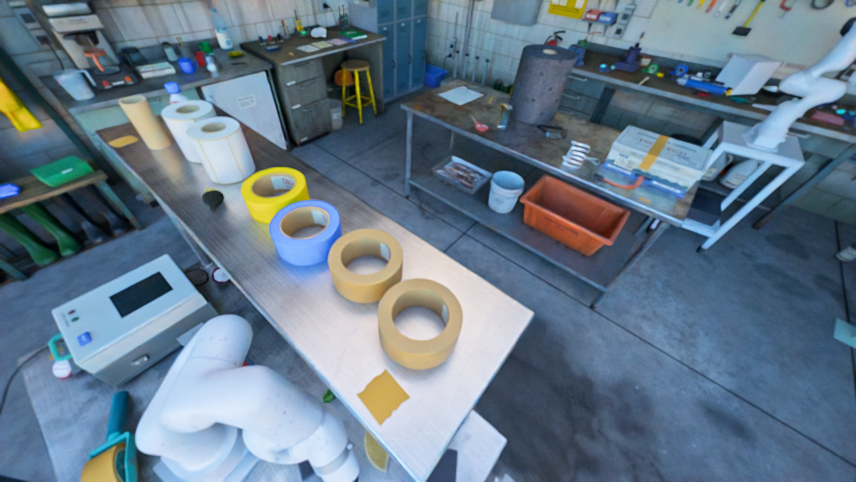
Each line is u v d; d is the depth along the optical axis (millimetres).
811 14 2407
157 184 651
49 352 931
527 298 2149
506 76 4104
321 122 3344
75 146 2519
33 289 2048
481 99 2329
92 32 2067
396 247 495
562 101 3195
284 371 912
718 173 2842
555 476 1473
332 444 593
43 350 924
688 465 1536
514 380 1764
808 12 2411
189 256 2276
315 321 452
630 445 1576
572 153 1689
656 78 2806
